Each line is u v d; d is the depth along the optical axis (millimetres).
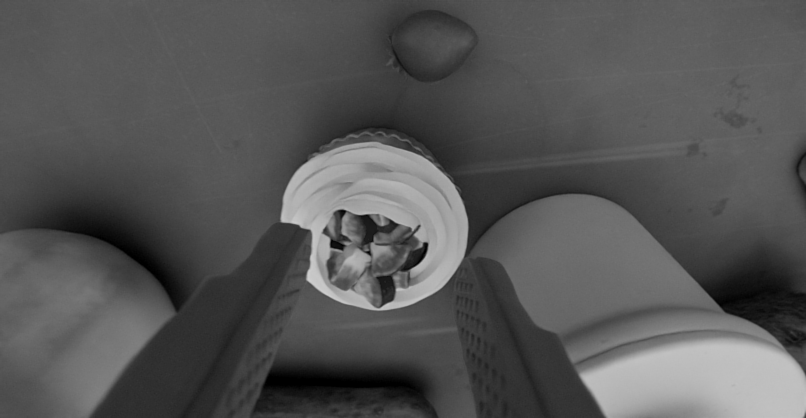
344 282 134
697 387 98
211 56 142
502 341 73
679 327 94
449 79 148
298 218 130
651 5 133
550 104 153
